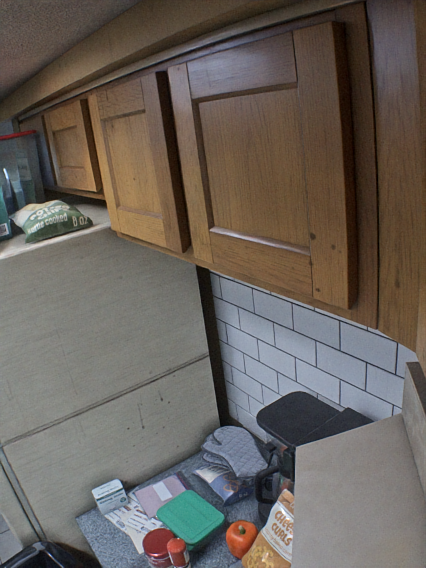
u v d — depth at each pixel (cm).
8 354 101.1
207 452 129.6
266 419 100.7
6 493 107.7
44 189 171.9
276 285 64.9
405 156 40.2
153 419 130.7
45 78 103.4
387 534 34.4
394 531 34.3
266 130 54.3
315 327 106.4
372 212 46.9
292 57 45.9
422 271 37.1
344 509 39.3
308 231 54.1
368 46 40.2
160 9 55.4
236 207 64.5
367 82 41.8
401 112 39.0
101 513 120.8
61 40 75.4
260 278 64.0
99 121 93.6
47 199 173.6
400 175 41.6
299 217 54.6
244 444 134.3
